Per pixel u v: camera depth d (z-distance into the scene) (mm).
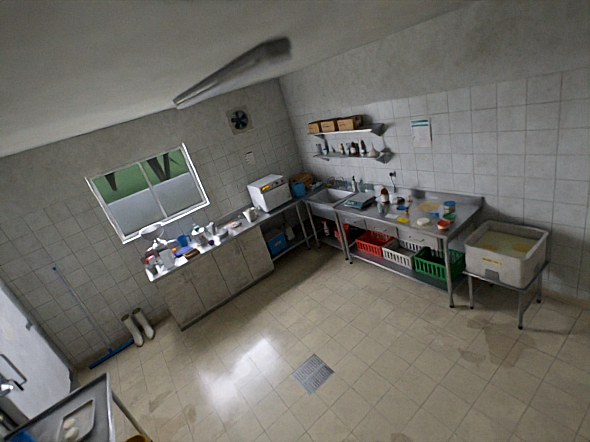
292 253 4785
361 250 3928
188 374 3127
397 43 2811
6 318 2604
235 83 1513
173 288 3550
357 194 3785
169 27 617
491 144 2548
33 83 714
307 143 4671
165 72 1114
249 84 3794
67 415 2020
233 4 599
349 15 1130
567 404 1973
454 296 3060
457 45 2421
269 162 4697
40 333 3281
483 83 2394
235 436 2403
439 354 2540
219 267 3844
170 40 714
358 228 4418
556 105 2098
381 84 3144
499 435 1927
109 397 2059
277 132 4685
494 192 2708
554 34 1948
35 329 3222
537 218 2519
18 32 431
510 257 2306
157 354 3539
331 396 2477
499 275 2450
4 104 831
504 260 2357
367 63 3167
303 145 4782
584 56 1885
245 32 875
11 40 449
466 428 2012
